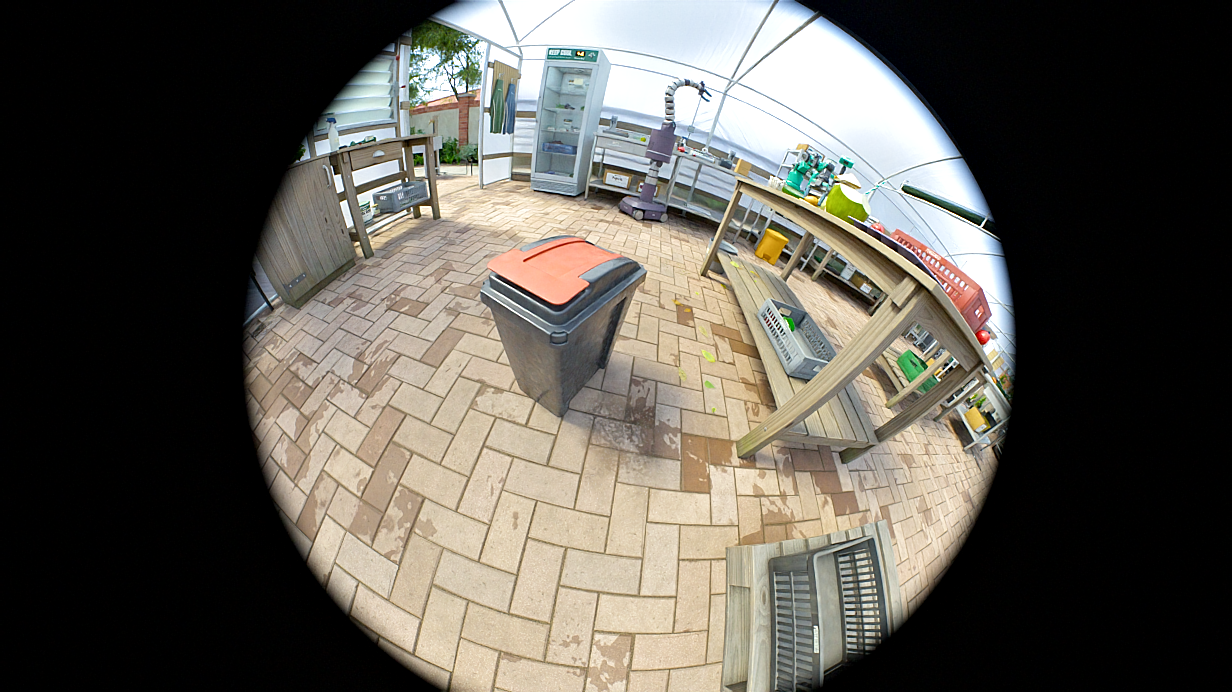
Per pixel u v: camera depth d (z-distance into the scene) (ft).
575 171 8.438
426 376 2.420
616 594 1.484
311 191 1.665
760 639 0.977
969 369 1.200
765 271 5.679
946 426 4.815
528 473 2.071
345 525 1.034
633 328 3.932
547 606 1.288
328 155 1.651
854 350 1.441
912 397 5.305
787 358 2.832
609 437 2.561
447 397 2.338
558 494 2.009
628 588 1.532
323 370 1.850
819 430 2.253
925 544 1.752
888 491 2.578
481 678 0.670
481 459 2.021
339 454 1.407
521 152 9.398
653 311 4.408
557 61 5.156
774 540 1.990
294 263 1.824
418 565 1.155
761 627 1.054
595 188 10.803
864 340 1.356
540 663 0.913
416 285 3.458
